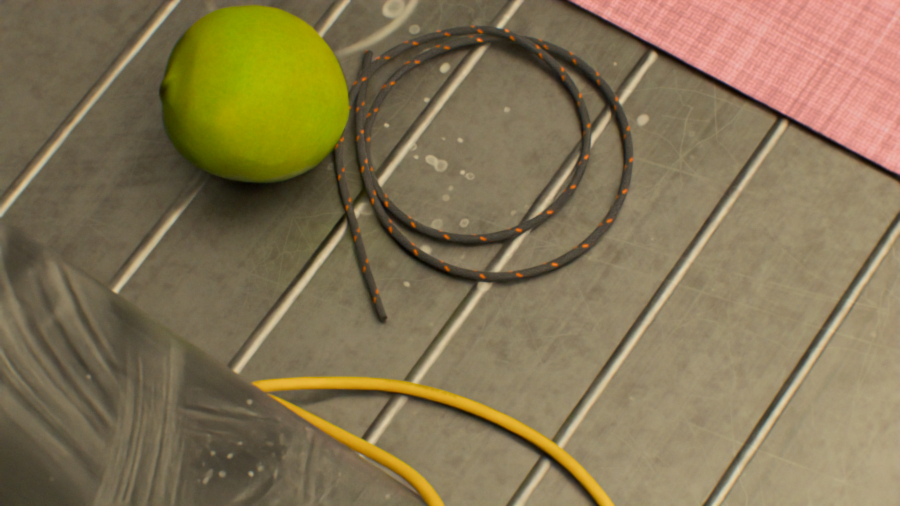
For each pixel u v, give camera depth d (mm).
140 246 977
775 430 923
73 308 854
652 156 980
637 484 917
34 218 987
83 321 851
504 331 949
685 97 991
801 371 932
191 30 951
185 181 990
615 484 917
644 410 930
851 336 938
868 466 913
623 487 917
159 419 832
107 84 1013
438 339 949
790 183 970
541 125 990
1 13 1034
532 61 1004
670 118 987
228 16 946
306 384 930
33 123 1008
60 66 1019
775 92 985
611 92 988
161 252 976
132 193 989
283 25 948
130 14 1029
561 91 996
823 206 964
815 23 998
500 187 978
